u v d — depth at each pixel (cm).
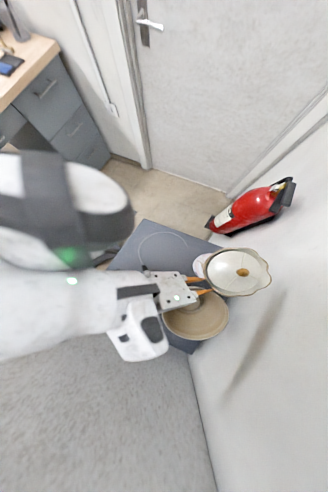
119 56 70.5
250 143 93.9
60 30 70.1
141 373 35.4
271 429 19.8
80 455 19.1
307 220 38.0
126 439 22.4
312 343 21.5
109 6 56.4
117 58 71.6
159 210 153.4
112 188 11.1
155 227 50.4
